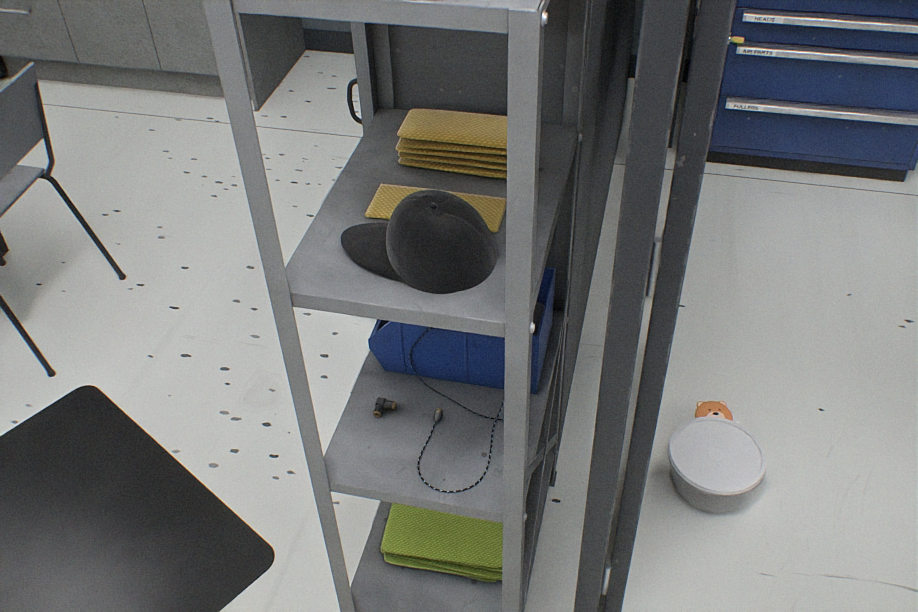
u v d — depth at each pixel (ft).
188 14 11.748
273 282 4.316
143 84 12.948
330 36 13.618
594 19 5.274
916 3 9.311
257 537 7.312
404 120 5.072
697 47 3.458
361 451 5.533
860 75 9.946
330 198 4.934
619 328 4.288
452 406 5.786
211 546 7.262
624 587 6.039
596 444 4.889
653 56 3.348
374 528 6.894
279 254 4.181
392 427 5.669
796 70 10.080
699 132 3.688
